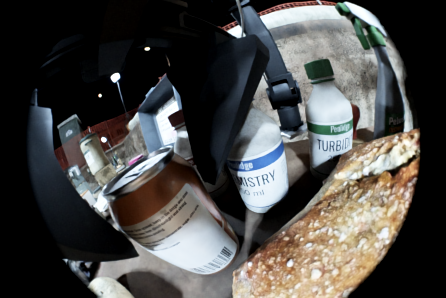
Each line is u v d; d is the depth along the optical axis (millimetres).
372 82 215
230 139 53
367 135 102
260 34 158
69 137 1582
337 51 320
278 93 221
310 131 107
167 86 297
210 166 63
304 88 552
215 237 54
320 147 96
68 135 1536
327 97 75
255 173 92
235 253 66
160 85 272
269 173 91
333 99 71
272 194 99
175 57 53
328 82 72
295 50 492
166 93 344
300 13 405
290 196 118
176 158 59
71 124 1660
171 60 56
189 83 54
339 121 69
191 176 56
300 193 114
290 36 458
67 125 1476
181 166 56
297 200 107
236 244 72
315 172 115
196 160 69
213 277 55
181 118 147
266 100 739
